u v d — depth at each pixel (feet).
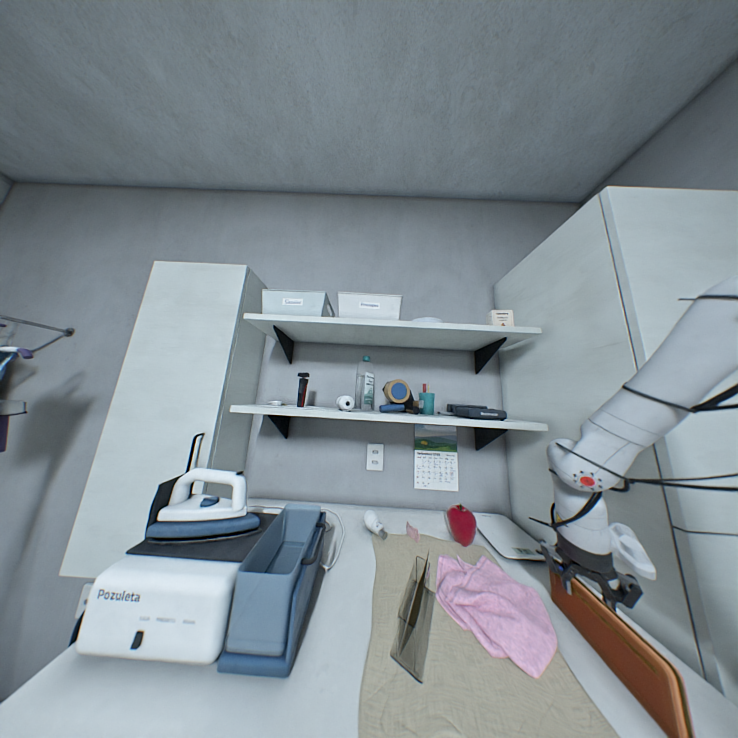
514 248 3.374
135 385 2.234
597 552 1.081
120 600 1.018
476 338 2.452
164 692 0.906
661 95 2.316
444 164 3.103
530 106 2.458
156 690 0.910
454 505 2.135
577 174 3.133
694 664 1.142
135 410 2.179
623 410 0.937
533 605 1.362
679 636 1.200
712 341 0.737
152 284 2.486
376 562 1.699
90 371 3.012
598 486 0.986
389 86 2.366
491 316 2.490
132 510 1.983
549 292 2.205
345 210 3.560
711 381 0.745
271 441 2.788
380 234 3.453
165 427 2.140
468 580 1.510
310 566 1.286
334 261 3.354
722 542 1.185
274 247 3.419
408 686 0.969
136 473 2.051
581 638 1.219
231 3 1.917
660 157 2.567
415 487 2.641
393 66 2.223
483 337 2.402
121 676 0.948
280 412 2.096
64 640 2.361
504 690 0.974
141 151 3.163
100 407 2.903
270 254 3.392
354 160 3.119
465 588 1.442
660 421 0.854
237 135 2.898
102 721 0.818
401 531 2.130
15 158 3.368
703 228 1.621
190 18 2.007
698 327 0.769
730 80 2.082
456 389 2.910
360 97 2.465
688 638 1.168
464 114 2.558
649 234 1.614
